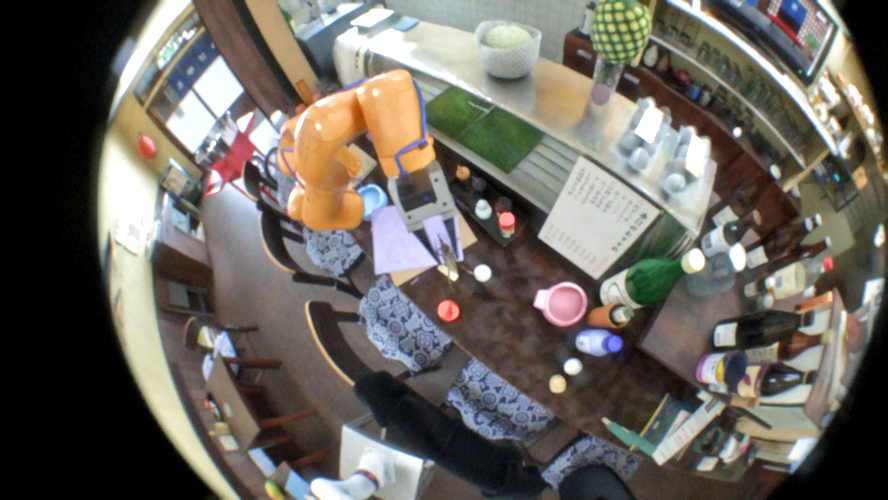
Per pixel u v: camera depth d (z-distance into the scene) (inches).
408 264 29.68
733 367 11.10
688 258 13.32
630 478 36.84
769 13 13.58
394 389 24.87
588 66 58.63
